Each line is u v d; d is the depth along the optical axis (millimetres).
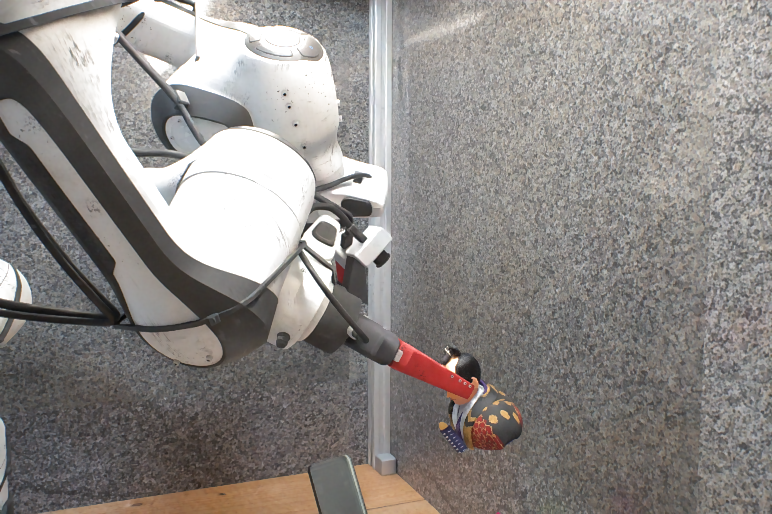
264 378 1174
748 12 551
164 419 1119
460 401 684
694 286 608
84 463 1080
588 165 731
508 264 874
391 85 1183
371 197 723
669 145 629
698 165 600
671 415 637
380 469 1207
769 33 535
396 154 1175
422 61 1076
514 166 856
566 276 770
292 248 520
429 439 1094
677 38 617
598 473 731
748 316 559
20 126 385
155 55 783
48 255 1037
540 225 811
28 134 387
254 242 481
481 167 926
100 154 392
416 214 1112
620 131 686
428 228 1075
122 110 1058
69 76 376
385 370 1223
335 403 1225
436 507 1079
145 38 768
